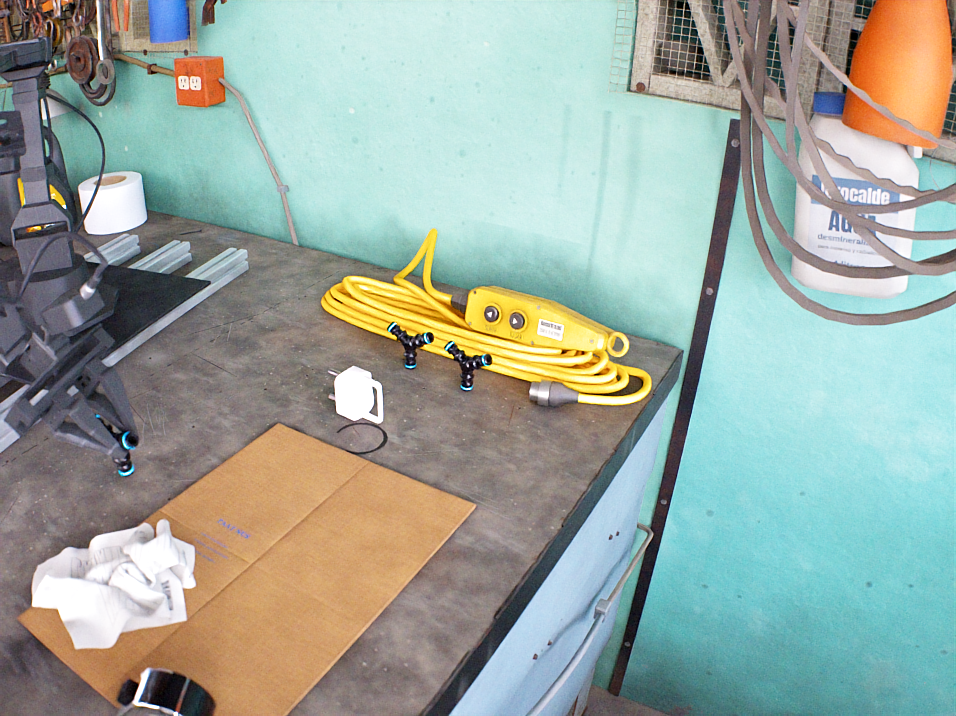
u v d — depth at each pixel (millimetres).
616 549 1244
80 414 652
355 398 961
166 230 1579
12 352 639
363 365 1106
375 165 1361
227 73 1433
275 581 727
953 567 1134
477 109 1208
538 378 1075
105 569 688
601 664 1681
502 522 827
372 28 1228
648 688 1642
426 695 628
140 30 1539
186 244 1401
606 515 1043
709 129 1039
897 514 1152
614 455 948
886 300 1016
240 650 649
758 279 1106
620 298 1241
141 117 1622
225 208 1613
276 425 957
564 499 865
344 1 1228
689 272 1159
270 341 1157
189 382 1044
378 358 1125
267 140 1462
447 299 1168
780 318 1116
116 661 621
